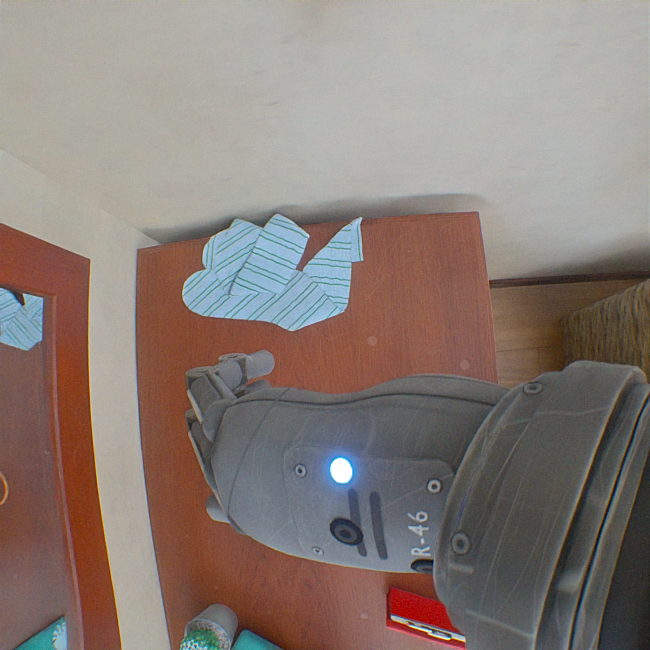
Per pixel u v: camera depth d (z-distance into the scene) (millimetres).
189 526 553
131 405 577
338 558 96
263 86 323
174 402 575
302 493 93
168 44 256
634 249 887
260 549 538
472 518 60
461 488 67
